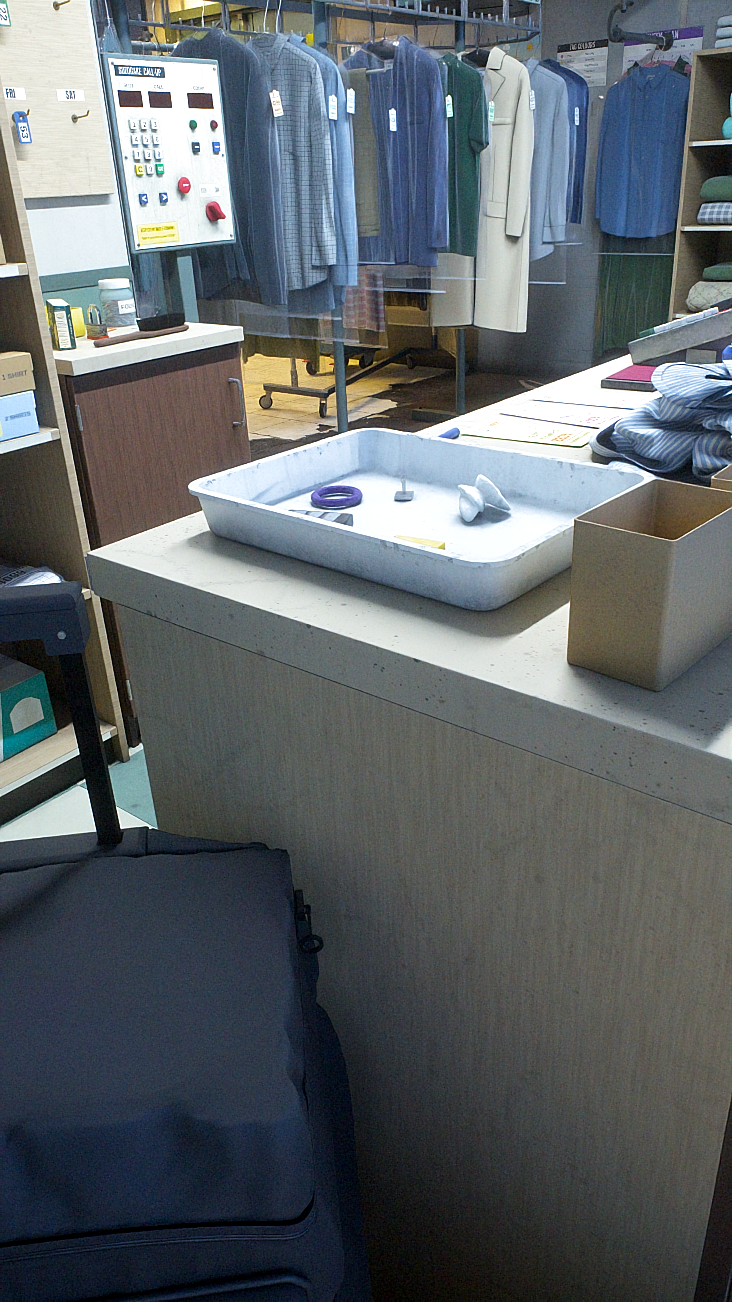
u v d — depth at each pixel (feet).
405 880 2.320
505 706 1.901
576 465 2.735
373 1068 2.749
